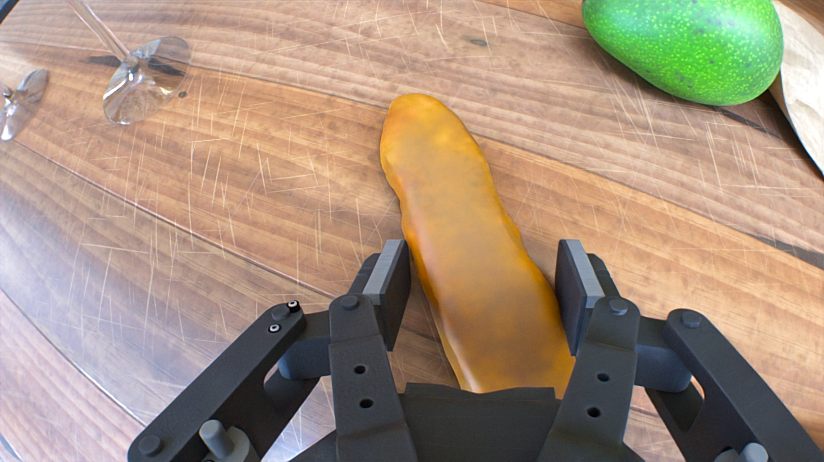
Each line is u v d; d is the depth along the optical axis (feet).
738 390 0.196
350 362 0.252
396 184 0.473
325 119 0.599
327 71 0.633
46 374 0.506
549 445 0.171
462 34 0.632
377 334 0.301
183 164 0.604
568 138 0.547
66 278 0.561
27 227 0.613
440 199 0.440
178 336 0.508
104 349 0.511
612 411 0.190
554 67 0.592
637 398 0.422
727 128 0.527
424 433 0.217
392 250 0.434
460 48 0.622
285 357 0.331
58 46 0.815
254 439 0.273
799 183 0.482
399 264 0.423
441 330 0.412
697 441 0.220
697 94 0.464
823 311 0.412
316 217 0.545
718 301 0.446
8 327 0.543
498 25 0.633
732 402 0.189
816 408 0.368
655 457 0.394
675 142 0.528
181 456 0.206
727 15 0.361
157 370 0.494
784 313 0.423
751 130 0.522
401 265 0.433
